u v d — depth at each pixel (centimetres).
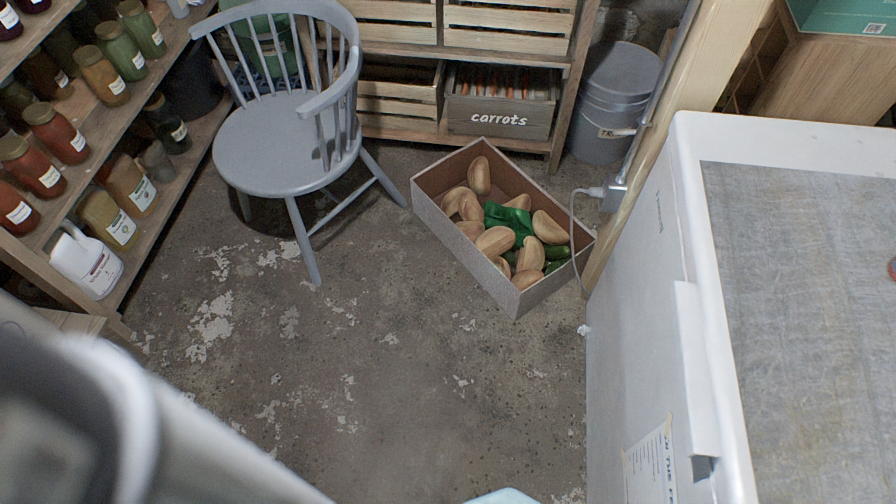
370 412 152.6
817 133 94.5
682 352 73.1
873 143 92.8
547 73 200.0
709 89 98.6
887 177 88.2
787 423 65.5
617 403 116.8
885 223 82.7
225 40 228.1
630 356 111.1
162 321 170.9
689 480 74.8
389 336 166.3
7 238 121.1
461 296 174.0
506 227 171.6
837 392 67.6
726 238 81.7
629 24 194.1
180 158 193.7
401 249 185.2
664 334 92.1
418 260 182.4
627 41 199.1
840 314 73.9
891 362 69.7
